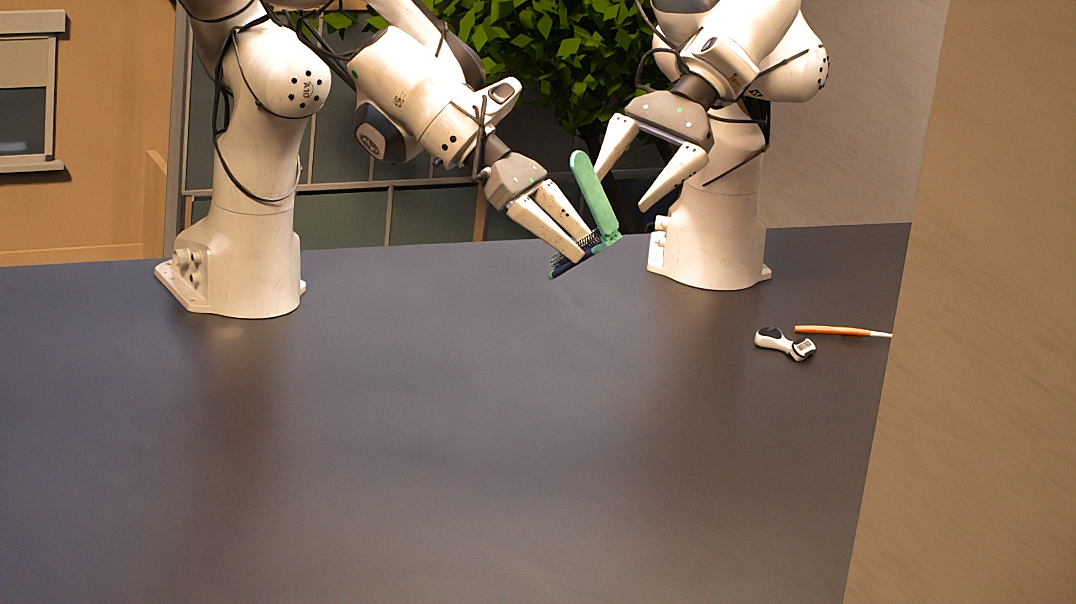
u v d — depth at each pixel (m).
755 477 2.679
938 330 1.744
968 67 1.677
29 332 2.859
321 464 2.596
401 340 2.954
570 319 3.079
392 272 3.175
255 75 2.804
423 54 2.608
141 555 2.356
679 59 2.658
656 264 3.281
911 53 3.960
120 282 3.043
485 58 17.582
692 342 3.047
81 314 2.929
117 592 2.280
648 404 2.844
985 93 1.660
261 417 2.696
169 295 3.018
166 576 2.321
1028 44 1.606
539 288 3.174
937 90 1.717
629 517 2.550
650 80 18.292
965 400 1.718
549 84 17.862
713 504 2.602
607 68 17.461
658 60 3.173
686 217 3.232
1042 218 1.610
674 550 2.487
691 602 2.382
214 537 2.409
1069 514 1.608
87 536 2.381
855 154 4.158
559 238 2.584
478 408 2.782
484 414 2.767
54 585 2.279
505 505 2.548
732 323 3.126
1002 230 1.656
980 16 1.657
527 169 2.632
